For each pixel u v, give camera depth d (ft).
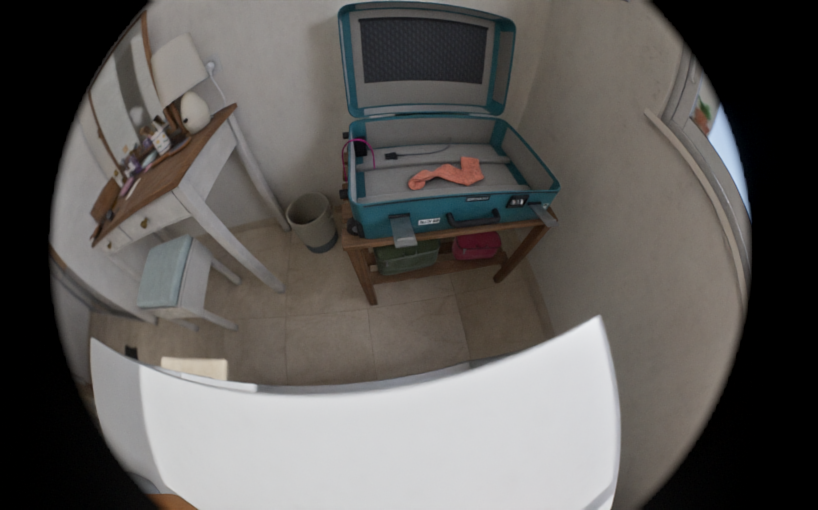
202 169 1.431
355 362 2.673
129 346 2.009
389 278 2.781
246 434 0.433
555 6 0.898
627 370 1.163
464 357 2.700
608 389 0.474
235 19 0.843
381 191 1.964
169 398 0.410
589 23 0.684
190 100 1.106
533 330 2.836
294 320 2.938
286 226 3.612
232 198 3.003
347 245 1.691
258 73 1.560
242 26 0.968
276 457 0.408
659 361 0.758
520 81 2.088
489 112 2.158
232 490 0.265
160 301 1.464
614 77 0.860
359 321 2.969
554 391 0.521
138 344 2.150
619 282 1.456
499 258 2.926
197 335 2.627
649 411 0.632
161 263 1.713
